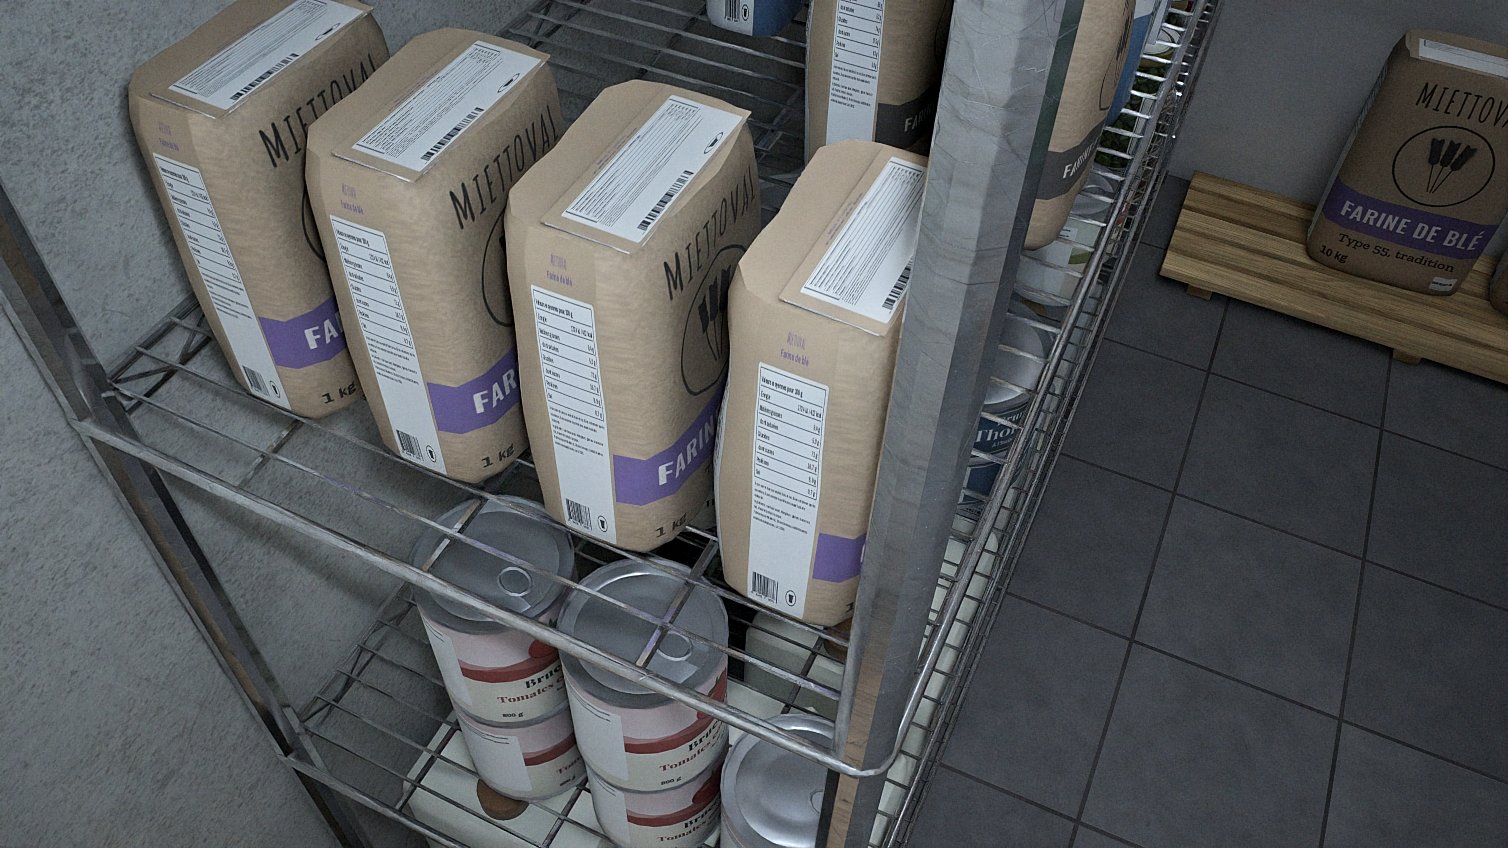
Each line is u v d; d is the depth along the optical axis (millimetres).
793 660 1090
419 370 499
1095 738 1568
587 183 424
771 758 755
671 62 1144
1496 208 1950
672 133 447
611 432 468
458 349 488
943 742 1322
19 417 580
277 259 502
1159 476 1874
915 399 307
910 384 305
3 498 587
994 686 1618
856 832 518
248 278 509
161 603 727
